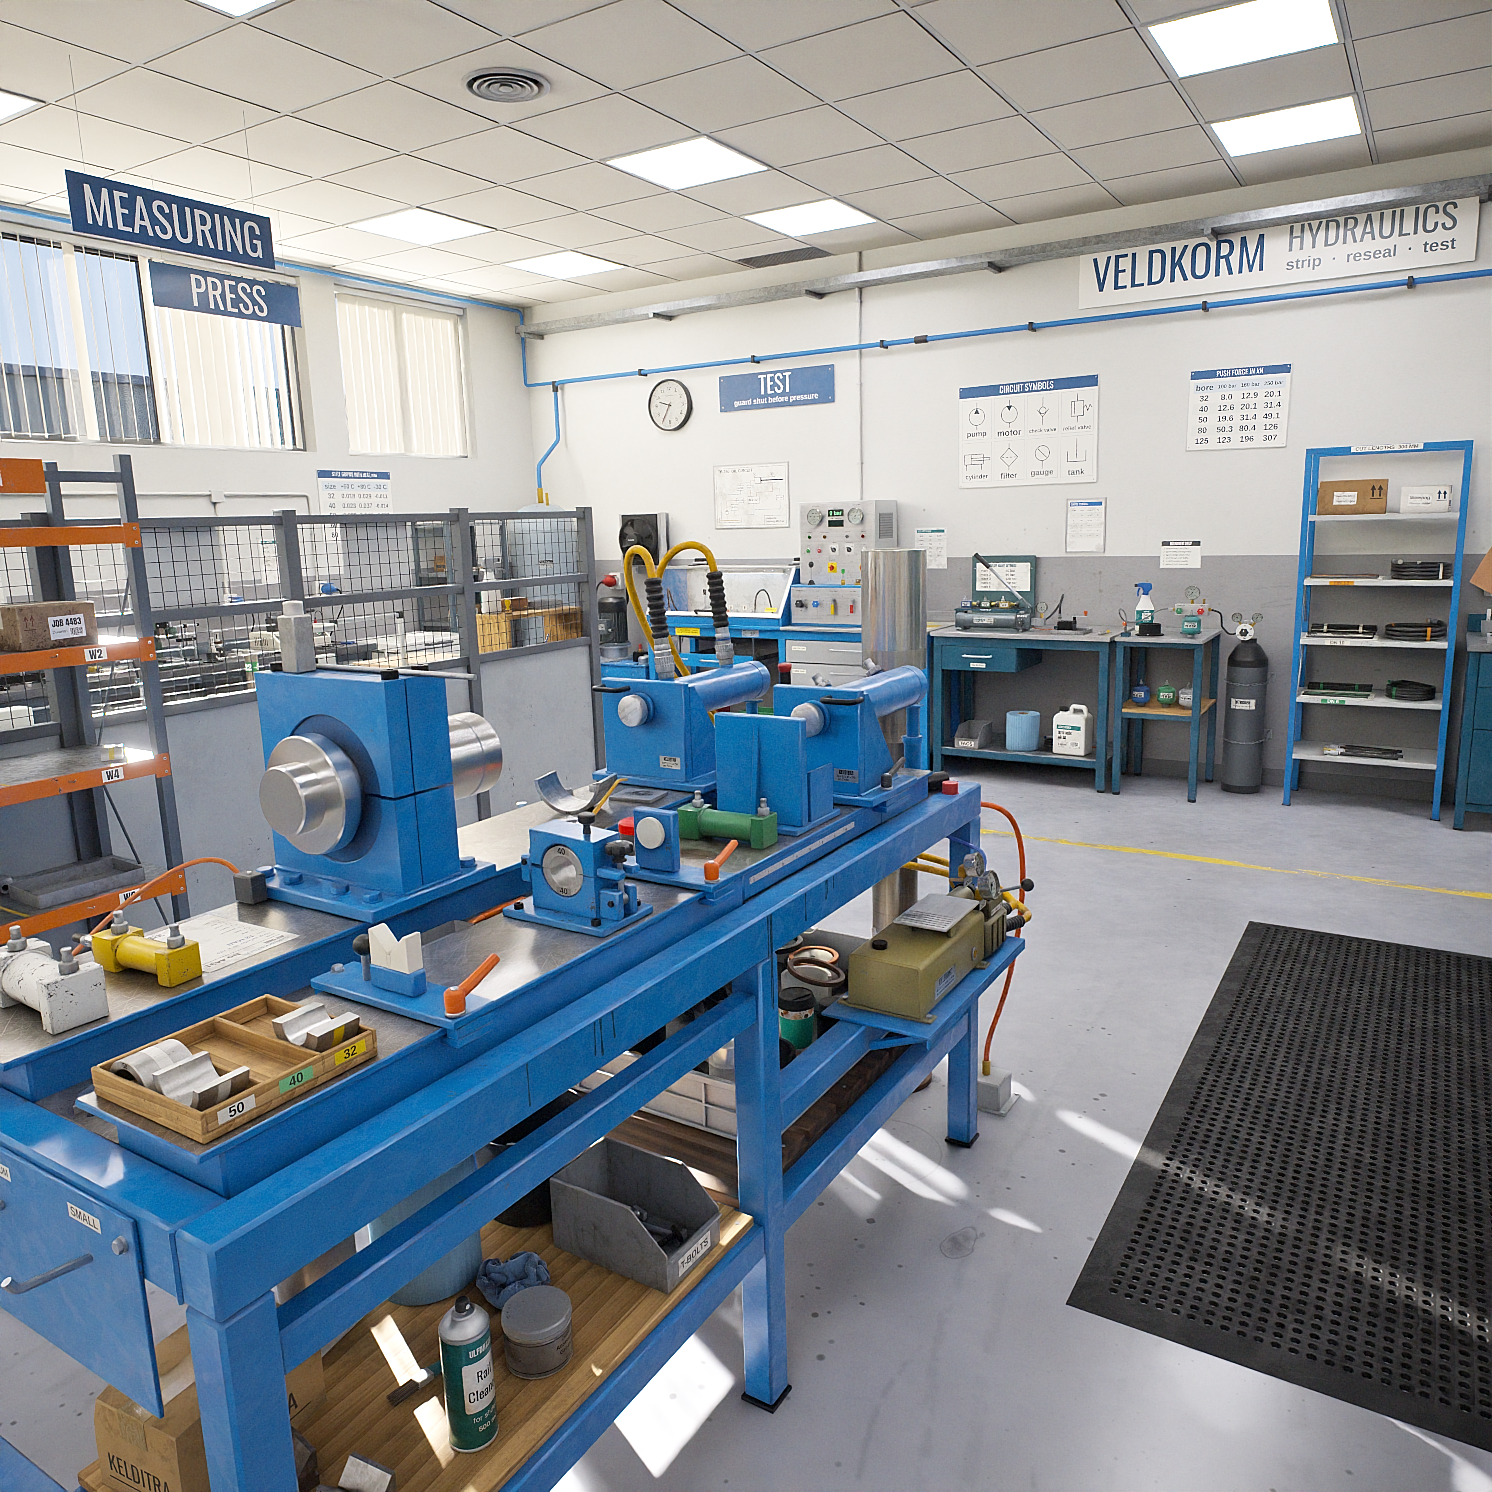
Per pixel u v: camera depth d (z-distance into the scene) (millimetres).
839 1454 1885
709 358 7704
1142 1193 2565
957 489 6926
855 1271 2340
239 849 4077
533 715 5356
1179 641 5814
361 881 1758
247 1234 1039
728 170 5266
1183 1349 2097
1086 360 6385
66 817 3549
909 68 4135
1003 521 6807
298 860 1837
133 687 5629
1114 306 6255
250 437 6692
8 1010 1388
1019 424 6645
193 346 6358
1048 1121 2892
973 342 6712
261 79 4064
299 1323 1107
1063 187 5735
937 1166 2707
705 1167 2049
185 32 3665
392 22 3635
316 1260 1592
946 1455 1876
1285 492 5963
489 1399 1442
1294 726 5764
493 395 8293
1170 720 6488
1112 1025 3417
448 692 4883
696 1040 1688
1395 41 4022
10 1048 1284
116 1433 1368
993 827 5595
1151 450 6284
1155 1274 2294
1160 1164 2673
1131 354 6251
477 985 1327
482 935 1595
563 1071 1413
